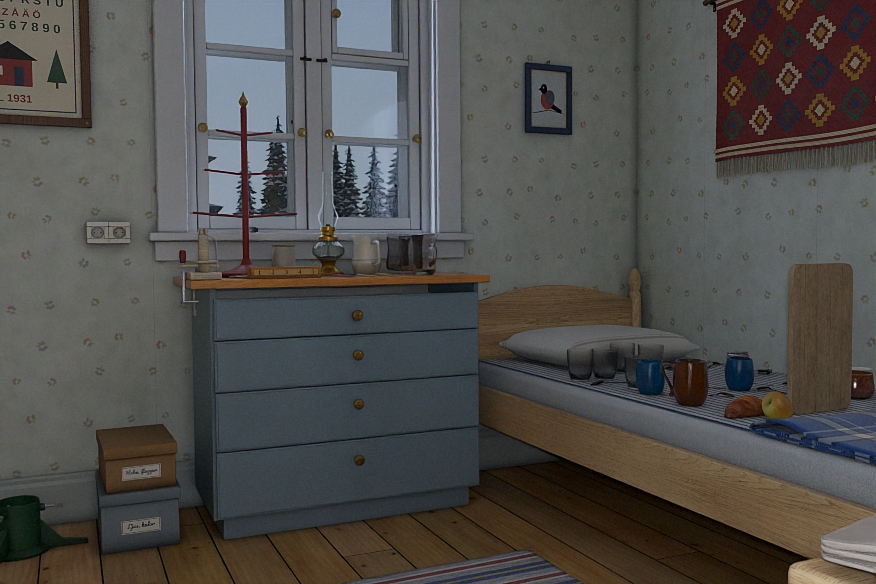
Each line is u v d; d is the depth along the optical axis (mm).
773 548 2427
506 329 3285
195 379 2794
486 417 3012
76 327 2715
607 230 3546
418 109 3239
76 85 2676
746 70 2984
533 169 3387
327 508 2664
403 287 3143
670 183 3396
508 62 3321
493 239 3325
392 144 3209
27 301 2653
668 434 2138
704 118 3206
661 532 2572
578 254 3491
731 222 3090
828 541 702
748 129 2985
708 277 3208
